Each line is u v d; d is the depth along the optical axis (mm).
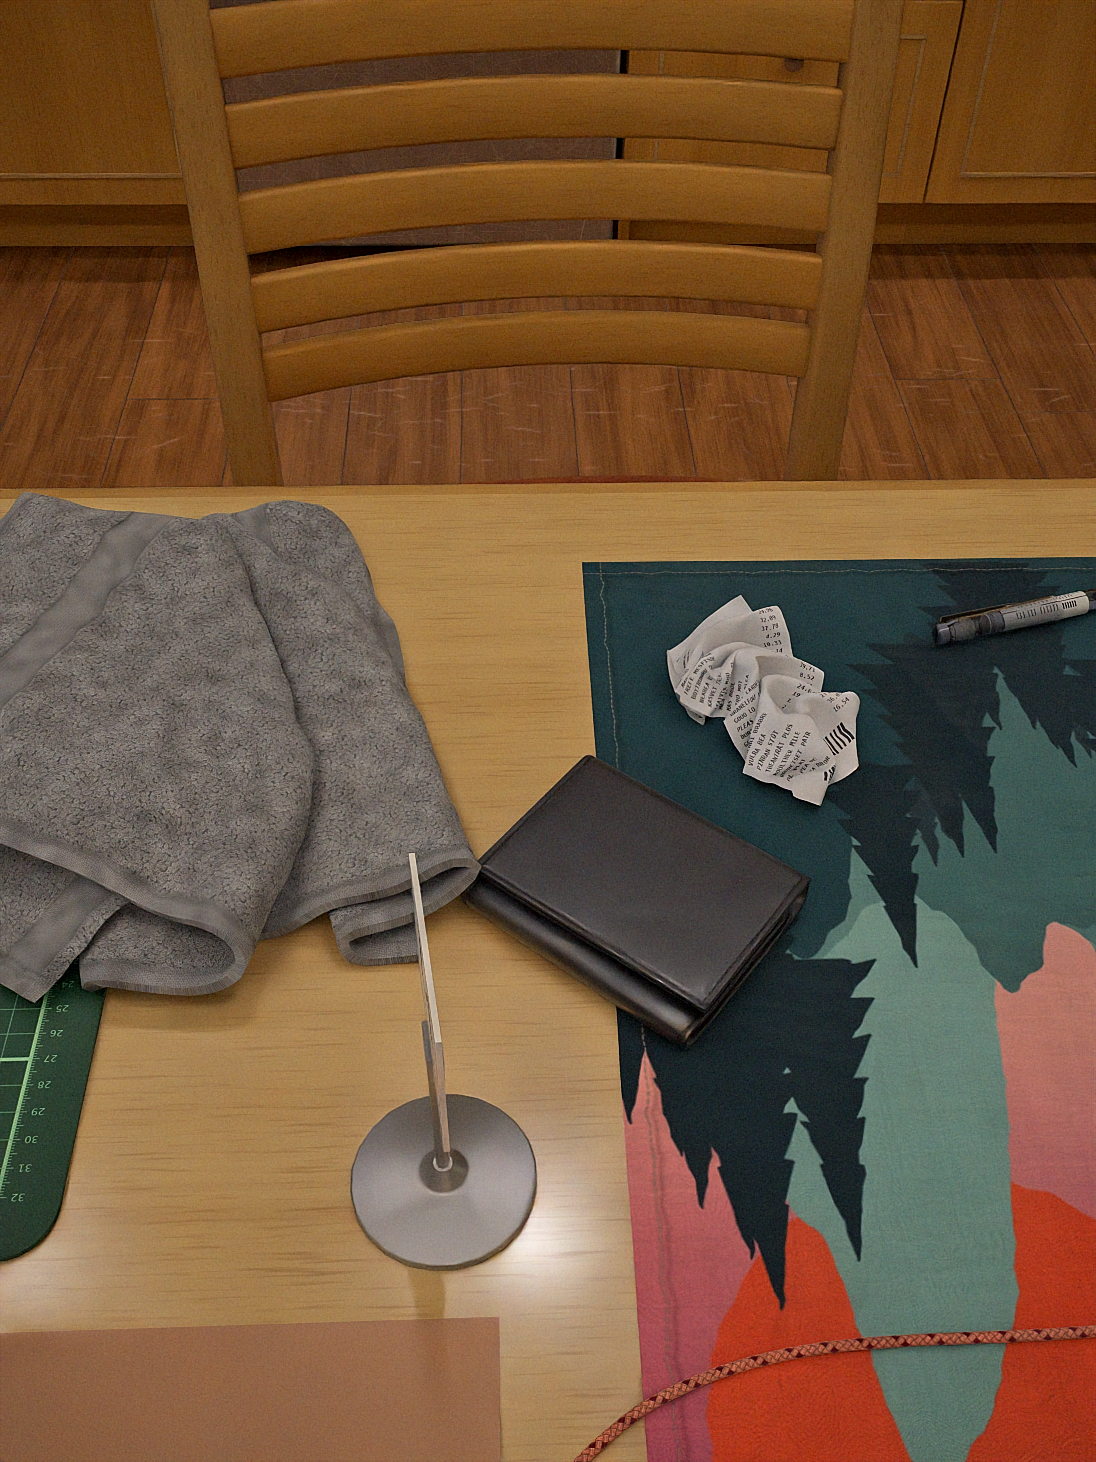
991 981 523
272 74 2088
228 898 502
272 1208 459
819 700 597
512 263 1067
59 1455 406
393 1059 497
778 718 582
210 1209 458
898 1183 467
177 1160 470
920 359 2159
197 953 509
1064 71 2145
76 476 1920
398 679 600
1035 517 716
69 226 2329
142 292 2255
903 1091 491
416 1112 479
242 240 996
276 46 948
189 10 913
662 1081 492
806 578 679
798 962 527
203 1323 433
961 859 562
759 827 572
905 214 2371
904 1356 429
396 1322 433
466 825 571
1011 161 2241
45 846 511
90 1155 471
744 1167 470
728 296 1084
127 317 2203
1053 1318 438
